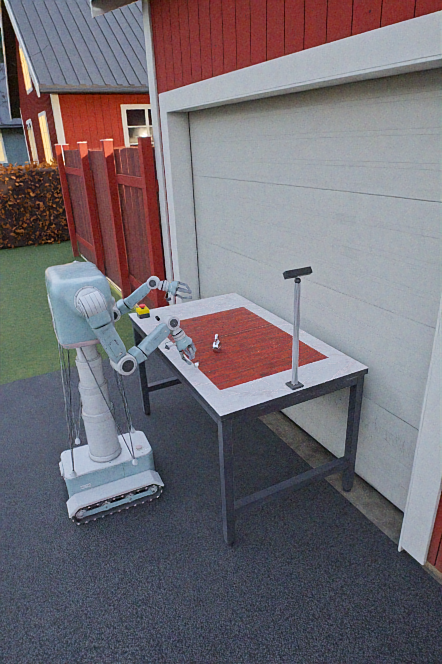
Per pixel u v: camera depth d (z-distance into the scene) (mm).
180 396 3350
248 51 2233
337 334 2358
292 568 1967
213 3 2414
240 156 2818
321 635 1691
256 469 2575
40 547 2124
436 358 1609
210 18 2475
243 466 2603
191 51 2751
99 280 1880
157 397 3350
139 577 1957
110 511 2304
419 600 1800
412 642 1648
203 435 2894
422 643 1643
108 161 4577
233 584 1908
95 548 2109
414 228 1783
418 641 1650
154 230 3815
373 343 2135
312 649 1644
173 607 1822
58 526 2240
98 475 2289
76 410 3229
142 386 3040
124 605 1837
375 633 1687
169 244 3812
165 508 2327
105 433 2268
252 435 2873
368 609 1776
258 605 1815
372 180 1920
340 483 2440
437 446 1692
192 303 3008
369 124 1864
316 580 1907
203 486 2465
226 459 1881
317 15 1772
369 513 2236
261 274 2910
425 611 1756
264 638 1690
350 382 2076
